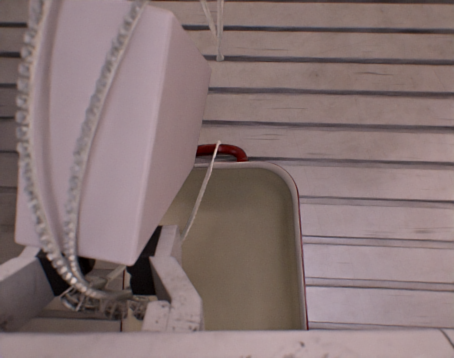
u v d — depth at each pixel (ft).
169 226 0.365
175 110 0.310
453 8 1.532
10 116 1.482
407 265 1.278
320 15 1.546
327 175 1.370
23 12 1.602
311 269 1.286
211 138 1.423
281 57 1.507
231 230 1.299
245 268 1.265
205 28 1.575
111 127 0.241
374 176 1.362
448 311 1.236
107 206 0.255
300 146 1.402
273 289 1.222
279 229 1.237
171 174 0.372
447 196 1.334
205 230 1.303
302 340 0.219
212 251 1.283
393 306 1.246
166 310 0.266
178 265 0.313
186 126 0.415
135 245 0.265
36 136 0.243
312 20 1.541
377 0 1.571
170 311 0.266
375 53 1.492
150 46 0.227
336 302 1.256
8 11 1.606
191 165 0.603
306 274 1.283
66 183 0.251
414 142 1.390
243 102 1.457
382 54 1.489
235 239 1.291
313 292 1.267
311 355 0.208
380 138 1.399
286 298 1.163
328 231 1.317
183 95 0.339
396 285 1.300
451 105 1.423
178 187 0.469
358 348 0.212
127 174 0.249
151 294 0.356
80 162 0.214
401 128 1.438
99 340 0.220
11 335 0.226
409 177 1.357
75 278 0.265
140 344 0.217
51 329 1.267
